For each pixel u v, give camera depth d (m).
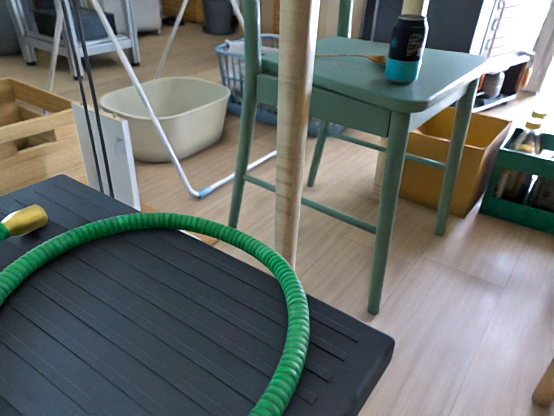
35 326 0.291
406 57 0.788
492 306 1.009
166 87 1.783
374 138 1.787
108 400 0.249
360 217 1.295
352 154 1.655
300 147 0.837
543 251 1.190
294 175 0.855
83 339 0.283
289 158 0.837
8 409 0.245
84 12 2.356
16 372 0.263
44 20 2.280
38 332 0.287
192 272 0.337
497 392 0.826
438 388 0.825
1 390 0.253
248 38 0.892
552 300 1.035
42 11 2.297
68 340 0.281
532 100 2.225
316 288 1.033
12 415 0.242
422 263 1.126
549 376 0.784
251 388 0.257
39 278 0.329
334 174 1.516
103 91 2.132
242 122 0.987
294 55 0.741
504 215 1.301
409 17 0.785
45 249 0.335
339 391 0.257
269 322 0.299
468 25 1.731
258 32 0.891
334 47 1.047
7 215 0.392
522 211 1.270
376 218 1.293
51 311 0.302
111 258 0.350
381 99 0.770
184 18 3.674
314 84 0.864
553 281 1.091
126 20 2.393
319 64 0.919
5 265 0.338
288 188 0.869
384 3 1.975
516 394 0.826
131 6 2.365
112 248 0.358
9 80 1.448
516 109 2.114
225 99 1.628
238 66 1.901
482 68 0.944
